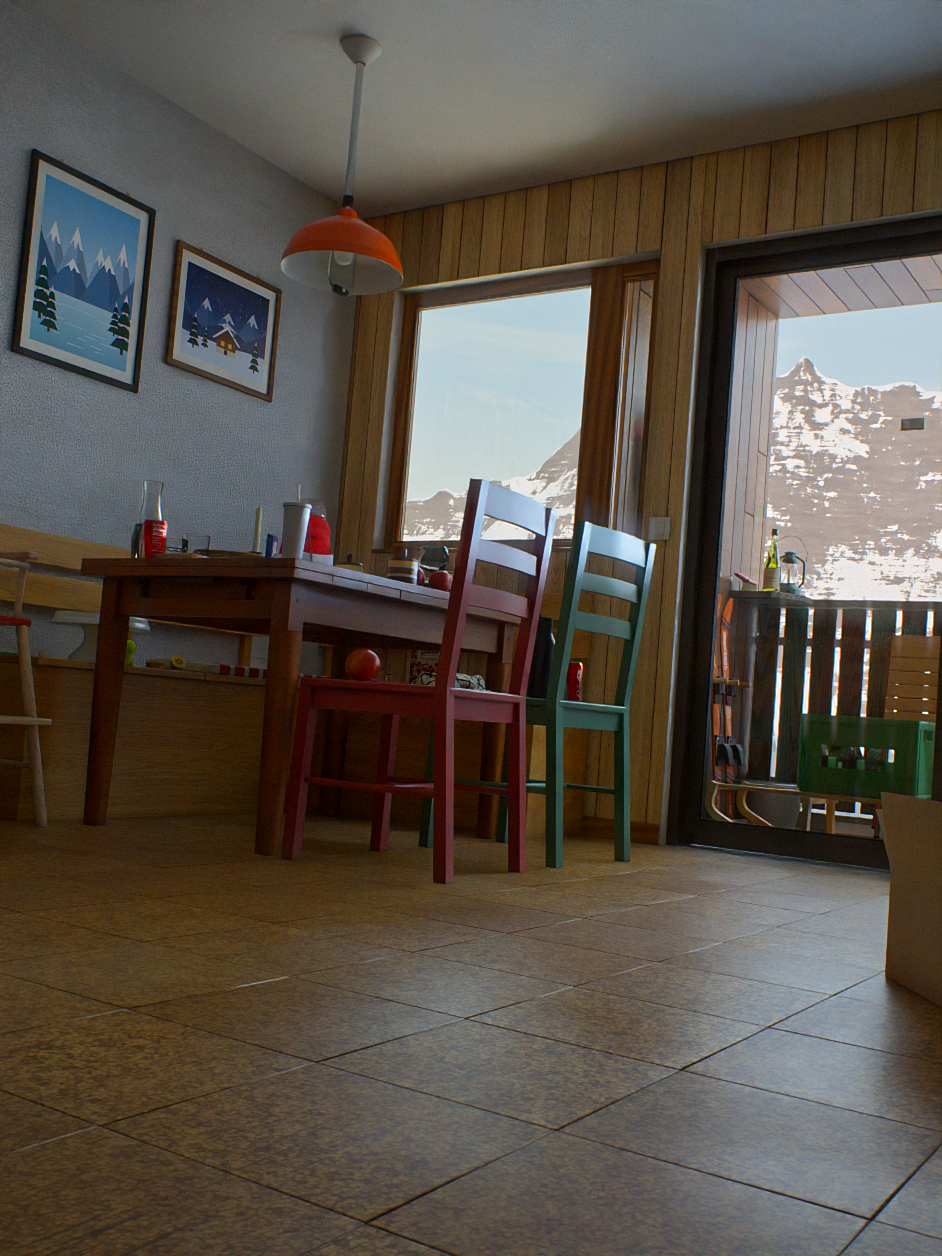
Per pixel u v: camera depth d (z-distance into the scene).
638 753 4.355
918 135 4.034
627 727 3.724
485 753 4.047
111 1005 1.541
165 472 4.399
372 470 5.122
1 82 3.795
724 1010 1.787
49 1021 1.446
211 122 4.505
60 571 4.035
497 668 4.049
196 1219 0.933
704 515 4.422
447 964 1.958
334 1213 0.964
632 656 3.716
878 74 3.829
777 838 4.166
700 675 4.370
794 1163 1.163
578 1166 1.109
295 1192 0.999
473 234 4.960
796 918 2.777
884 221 4.108
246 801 4.220
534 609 3.247
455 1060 1.419
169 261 4.384
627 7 3.579
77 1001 1.548
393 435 5.175
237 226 4.660
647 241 4.533
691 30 3.670
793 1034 1.677
